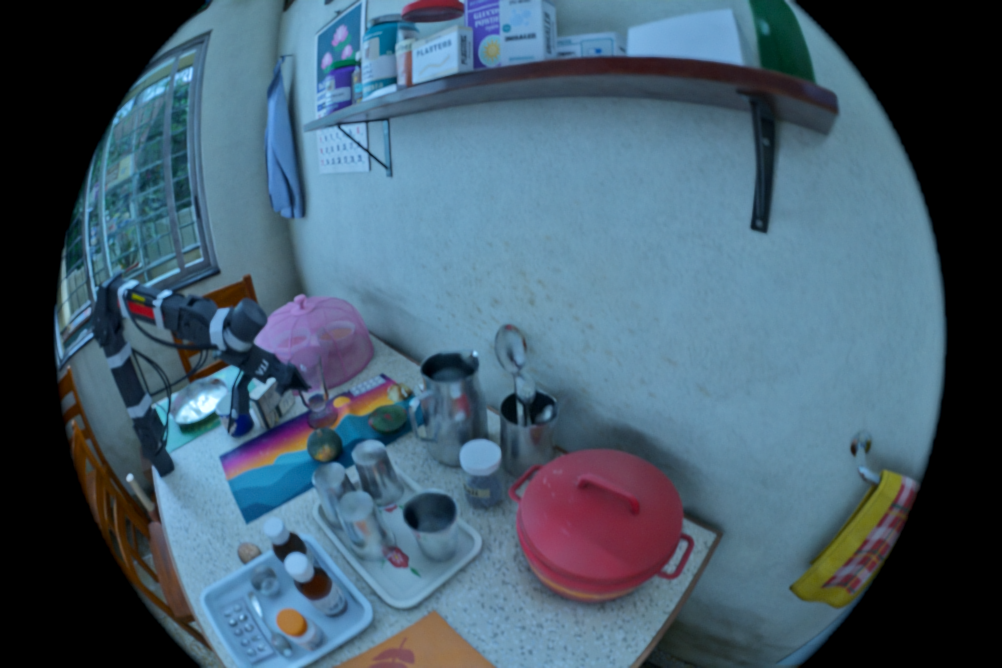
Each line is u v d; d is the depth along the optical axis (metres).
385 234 0.908
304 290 1.572
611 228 0.499
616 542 0.395
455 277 0.775
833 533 0.357
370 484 0.559
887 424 0.275
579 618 0.413
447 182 0.687
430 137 0.671
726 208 0.377
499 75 0.325
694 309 0.456
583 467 0.503
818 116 0.180
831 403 0.345
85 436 0.729
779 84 0.165
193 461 0.622
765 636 0.484
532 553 0.421
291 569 0.345
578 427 0.687
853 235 0.269
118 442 0.999
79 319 1.445
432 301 0.865
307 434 0.734
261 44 0.998
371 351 1.008
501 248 0.657
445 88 0.378
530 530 0.432
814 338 0.346
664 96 0.336
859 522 0.265
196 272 1.260
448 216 0.721
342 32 0.726
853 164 0.234
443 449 0.654
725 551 0.530
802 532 0.405
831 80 0.199
